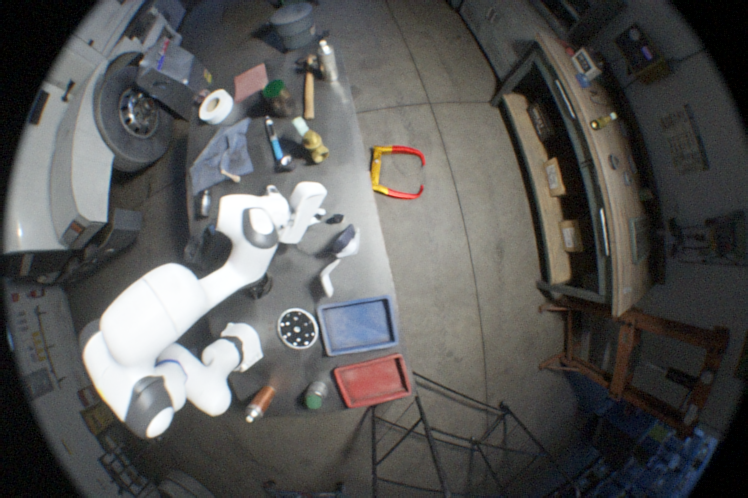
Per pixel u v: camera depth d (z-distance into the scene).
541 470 1.898
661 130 0.564
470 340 1.711
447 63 1.607
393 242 1.646
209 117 0.666
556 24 0.778
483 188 1.668
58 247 0.455
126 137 0.847
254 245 0.406
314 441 1.679
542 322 1.751
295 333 0.751
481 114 1.644
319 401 0.698
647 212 0.831
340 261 0.777
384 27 1.554
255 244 0.407
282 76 0.729
